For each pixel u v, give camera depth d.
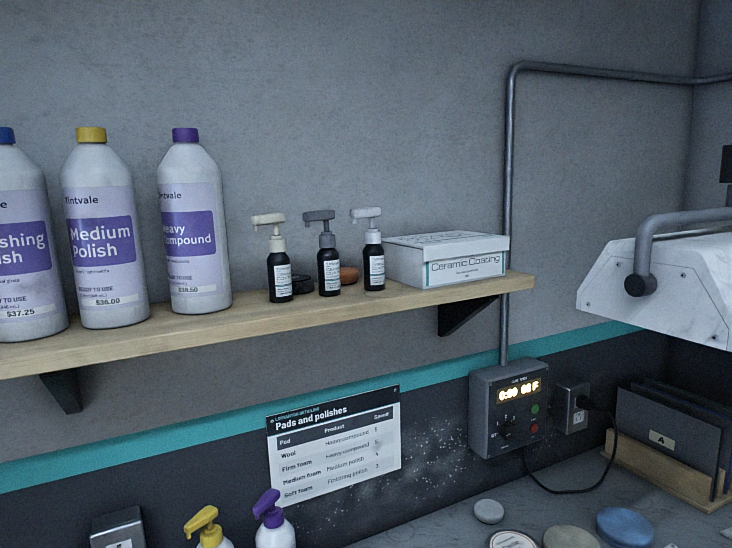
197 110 0.698
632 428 1.166
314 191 0.798
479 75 0.903
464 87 0.893
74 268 0.584
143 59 0.657
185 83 0.685
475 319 0.999
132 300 0.602
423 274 0.738
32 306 0.552
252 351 0.797
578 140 1.044
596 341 1.185
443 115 0.883
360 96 0.806
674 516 0.995
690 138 1.212
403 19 0.816
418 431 0.982
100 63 0.636
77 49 0.622
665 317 0.558
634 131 1.119
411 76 0.841
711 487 1.011
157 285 0.715
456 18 0.861
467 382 1.019
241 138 0.732
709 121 1.168
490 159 0.947
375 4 0.790
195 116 0.698
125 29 0.641
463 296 0.758
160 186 0.618
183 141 0.619
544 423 1.060
